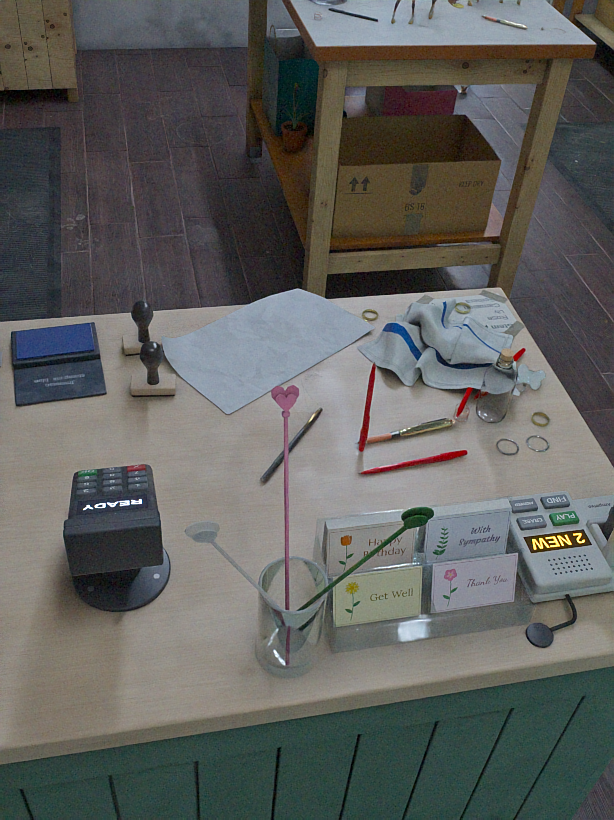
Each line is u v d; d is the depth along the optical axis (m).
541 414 1.116
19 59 3.628
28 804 0.871
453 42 2.189
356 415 1.095
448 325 1.238
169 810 0.943
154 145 3.565
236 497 0.983
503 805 1.138
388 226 2.664
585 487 1.029
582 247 3.196
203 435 1.052
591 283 3.025
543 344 2.751
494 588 0.887
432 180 2.584
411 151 2.861
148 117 3.751
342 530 0.849
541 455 1.064
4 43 3.573
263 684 0.816
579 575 0.888
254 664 0.831
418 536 0.897
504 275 2.764
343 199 2.569
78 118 3.704
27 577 0.886
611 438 2.452
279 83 3.010
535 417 1.114
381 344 1.189
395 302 1.278
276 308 1.246
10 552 0.908
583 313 2.889
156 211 3.187
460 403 1.090
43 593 0.873
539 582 0.879
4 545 0.914
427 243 2.696
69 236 3.030
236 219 3.181
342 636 0.860
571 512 0.944
